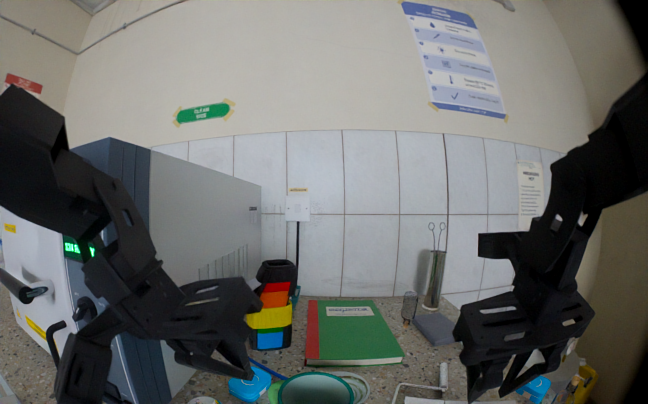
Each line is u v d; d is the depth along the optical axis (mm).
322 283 781
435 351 358
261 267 496
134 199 244
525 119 516
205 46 905
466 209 627
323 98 778
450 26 596
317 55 776
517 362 92
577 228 55
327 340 460
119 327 122
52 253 239
